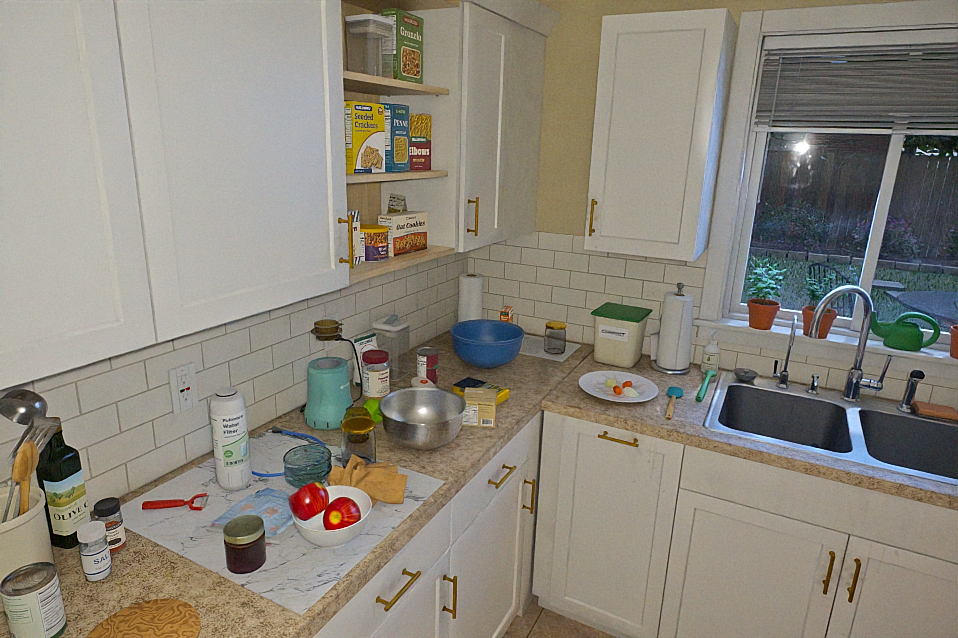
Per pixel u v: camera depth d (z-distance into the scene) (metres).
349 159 1.598
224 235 1.139
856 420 1.885
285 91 1.216
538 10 2.109
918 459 1.935
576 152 2.371
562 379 2.146
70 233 0.893
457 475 1.506
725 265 2.199
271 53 1.170
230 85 1.099
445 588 1.541
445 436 1.575
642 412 1.897
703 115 1.834
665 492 1.853
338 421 1.711
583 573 2.074
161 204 1.006
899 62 1.865
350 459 1.395
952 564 1.532
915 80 1.849
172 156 1.019
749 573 1.796
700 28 1.784
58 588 0.984
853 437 1.771
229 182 1.130
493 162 2.096
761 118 2.066
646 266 2.339
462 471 1.525
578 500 2.015
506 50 2.035
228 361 1.586
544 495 2.088
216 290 1.142
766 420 2.129
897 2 1.798
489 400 1.754
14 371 0.848
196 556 1.184
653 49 1.864
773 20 1.953
